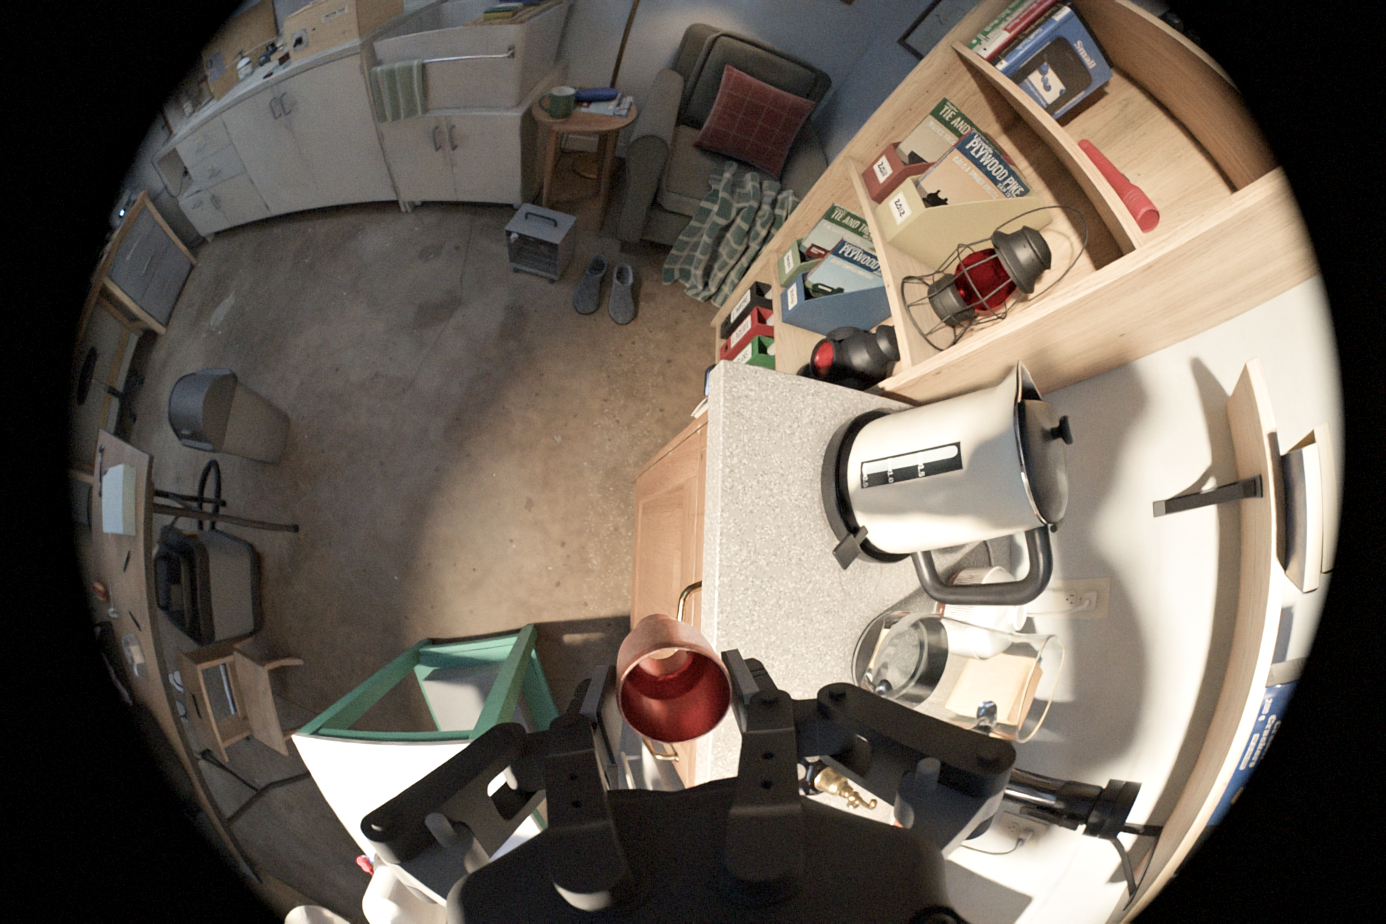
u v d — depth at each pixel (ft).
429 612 2.894
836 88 3.528
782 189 4.138
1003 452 0.689
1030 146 1.278
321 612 2.311
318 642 2.182
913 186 1.614
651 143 2.751
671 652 1.864
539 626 3.298
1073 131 0.904
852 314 2.874
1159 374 0.825
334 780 0.621
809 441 1.276
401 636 2.690
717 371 1.255
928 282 1.962
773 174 3.958
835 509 1.173
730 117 3.214
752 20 2.597
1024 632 1.441
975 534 0.827
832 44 2.793
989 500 0.733
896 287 1.786
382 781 0.775
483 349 3.706
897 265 1.860
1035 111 0.702
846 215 2.557
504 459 3.565
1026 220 1.379
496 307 3.852
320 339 2.869
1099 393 1.206
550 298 4.118
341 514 2.704
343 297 3.065
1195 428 0.616
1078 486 1.311
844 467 1.196
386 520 2.928
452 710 2.127
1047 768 0.878
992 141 1.413
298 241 2.745
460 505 3.290
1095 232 1.037
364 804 0.638
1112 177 0.528
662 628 0.392
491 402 3.632
